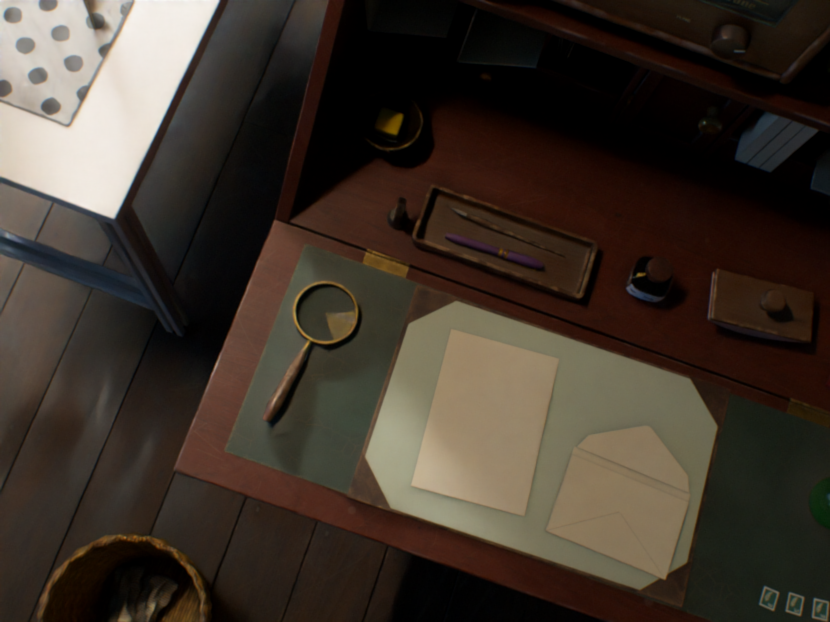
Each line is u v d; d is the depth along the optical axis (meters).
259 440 1.195
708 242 1.330
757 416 1.272
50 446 1.896
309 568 1.890
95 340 1.958
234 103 2.123
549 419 1.238
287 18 2.202
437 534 1.190
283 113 2.129
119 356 1.955
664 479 1.230
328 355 1.232
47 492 1.873
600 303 1.290
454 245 1.283
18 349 1.937
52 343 1.948
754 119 1.255
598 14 1.045
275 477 1.187
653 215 1.331
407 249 1.280
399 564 1.910
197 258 2.025
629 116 1.320
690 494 1.233
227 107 2.119
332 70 1.189
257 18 2.182
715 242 1.331
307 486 1.188
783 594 1.216
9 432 1.895
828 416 1.282
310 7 2.203
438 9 1.247
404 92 1.338
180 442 1.925
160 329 1.978
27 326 1.951
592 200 1.327
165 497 1.905
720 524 1.230
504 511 1.202
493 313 1.266
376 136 1.298
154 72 1.315
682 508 1.223
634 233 1.321
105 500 1.881
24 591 1.824
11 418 1.902
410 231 1.287
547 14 1.070
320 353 1.231
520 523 1.201
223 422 1.197
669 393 1.264
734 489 1.244
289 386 1.203
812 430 1.275
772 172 1.344
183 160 2.077
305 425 1.206
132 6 1.336
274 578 1.878
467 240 1.275
